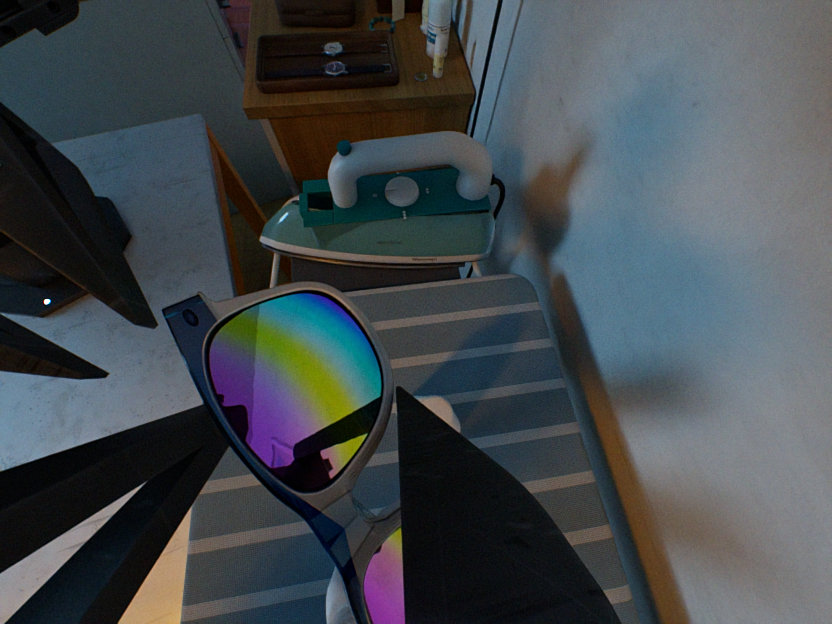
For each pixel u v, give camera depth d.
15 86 0.831
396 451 0.308
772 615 0.209
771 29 0.173
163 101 0.991
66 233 0.073
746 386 0.207
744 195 0.195
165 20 0.843
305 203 0.342
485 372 0.340
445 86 0.633
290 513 0.286
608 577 0.276
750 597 0.221
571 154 0.358
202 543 0.275
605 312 0.334
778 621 0.205
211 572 0.268
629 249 0.291
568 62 0.344
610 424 0.348
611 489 0.360
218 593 0.263
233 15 2.037
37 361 0.071
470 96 0.634
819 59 0.156
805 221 0.169
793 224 0.174
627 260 0.295
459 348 0.349
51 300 0.438
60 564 0.337
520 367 0.344
